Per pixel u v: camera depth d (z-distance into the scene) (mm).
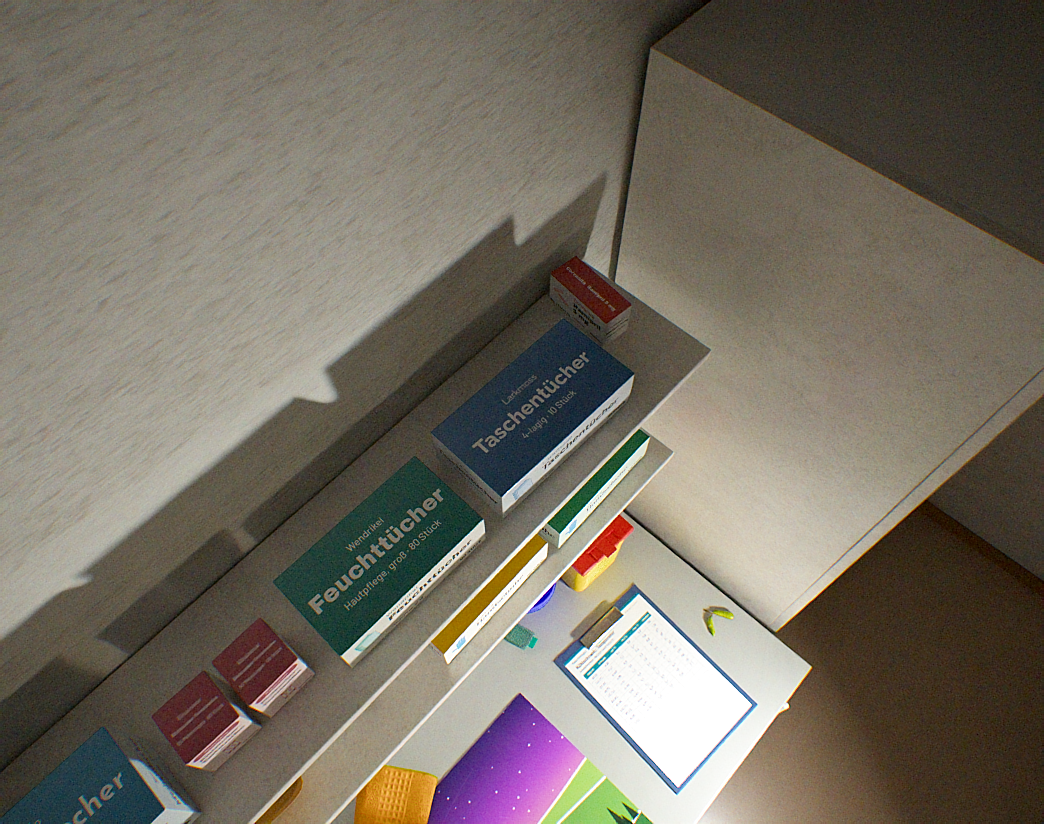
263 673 757
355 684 823
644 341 1025
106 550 704
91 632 763
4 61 401
